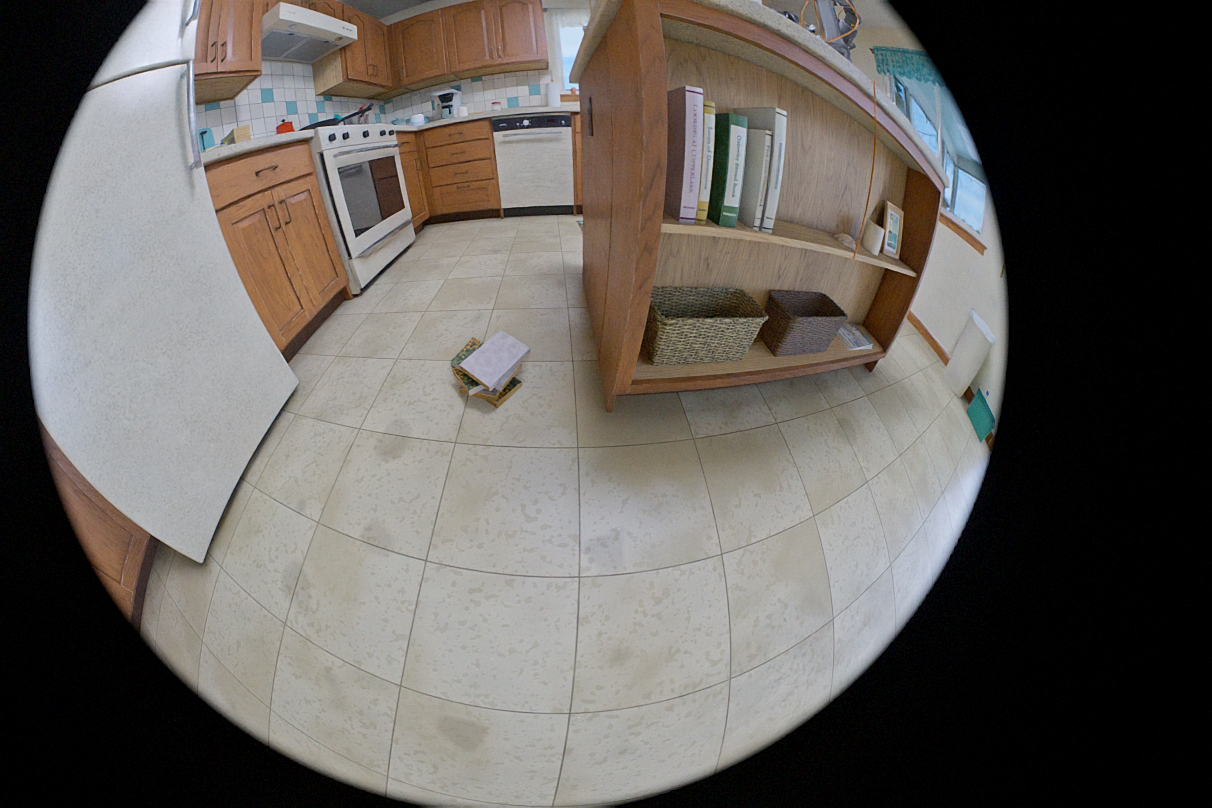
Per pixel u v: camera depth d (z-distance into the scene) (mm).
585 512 491
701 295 646
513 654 257
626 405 707
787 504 363
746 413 604
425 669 217
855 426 416
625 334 518
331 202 1083
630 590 338
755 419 580
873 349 482
